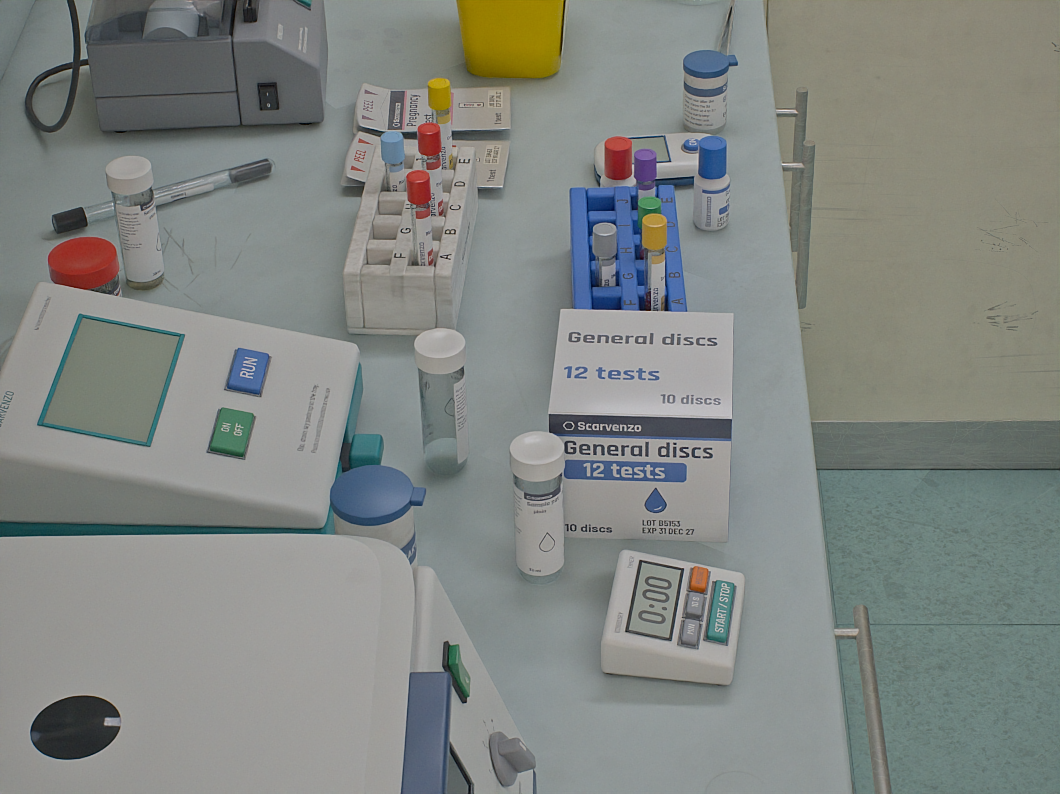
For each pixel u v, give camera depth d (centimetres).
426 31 186.9
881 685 253.4
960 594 264.8
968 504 277.6
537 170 169.4
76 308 142.1
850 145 255.9
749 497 138.9
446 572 134.2
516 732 113.2
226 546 104.3
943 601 264.0
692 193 166.3
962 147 255.6
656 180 166.5
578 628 130.1
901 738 247.0
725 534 135.2
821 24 247.0
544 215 164.5
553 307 155.4
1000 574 267.4
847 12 246.1
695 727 123.7
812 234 263.1
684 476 132.9
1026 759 244.1
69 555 104.1
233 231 163.9
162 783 92.8
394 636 100.1
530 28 176.9
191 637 99.6
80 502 132.2
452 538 136.6
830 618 130.3
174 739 94.7
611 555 135.0
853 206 260.7
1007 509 276.7
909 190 259.2
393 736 95.7
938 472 282.6
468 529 137.2
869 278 266.5
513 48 178.2
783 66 250.2
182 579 102.6
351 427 141.9
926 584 266.3
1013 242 262.9
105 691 97.1
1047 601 263.5
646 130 173.5
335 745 94.2
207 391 138.3
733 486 139.8
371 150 170.1
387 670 98.3
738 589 129.6
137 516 132.6
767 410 145.7
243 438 134.8
